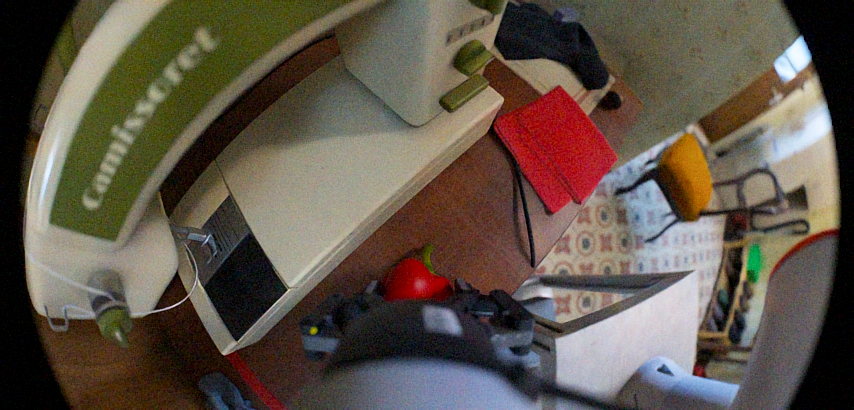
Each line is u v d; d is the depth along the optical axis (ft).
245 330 0.585
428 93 0.580
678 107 1.744
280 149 0.709
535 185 0.993
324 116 0.741
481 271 0.913
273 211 0.664
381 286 0.751
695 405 0.359
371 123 0.742
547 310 2.457
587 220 3.585
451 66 0.539
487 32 0.507
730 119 3.326
